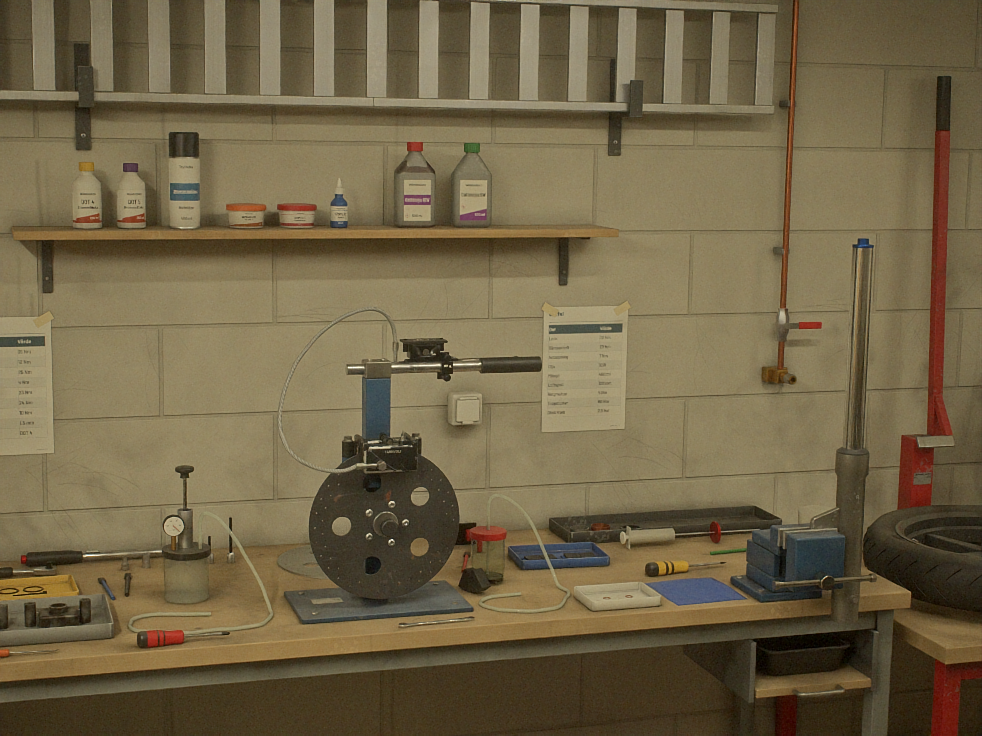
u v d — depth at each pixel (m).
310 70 3.585
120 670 2.948
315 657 3.091
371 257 3.687
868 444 4.140
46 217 3.466
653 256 3.891
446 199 3.719
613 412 3.917
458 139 3.707
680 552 3.705
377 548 3.191
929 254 4.112
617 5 3.652
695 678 4.092
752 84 3.901
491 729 3.947
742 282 3.970
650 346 3.922
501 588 3.395
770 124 3.930
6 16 3.383
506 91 3.724
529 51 3.623
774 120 3.932
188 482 3.639
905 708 4.290
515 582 3.441
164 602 3.258
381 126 3.650
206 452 3.641
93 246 3.503
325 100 3.489
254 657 3.019
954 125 4.079
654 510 3.990
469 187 3.620
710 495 4.029
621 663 4.024
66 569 3.484
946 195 4.014
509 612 3.229
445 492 3.215
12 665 2.890
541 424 3.867
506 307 3.800
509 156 3.748
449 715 3.909
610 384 3.904
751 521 3.883
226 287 3.600
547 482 3.895
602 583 3.444
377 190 3.669
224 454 3.654
